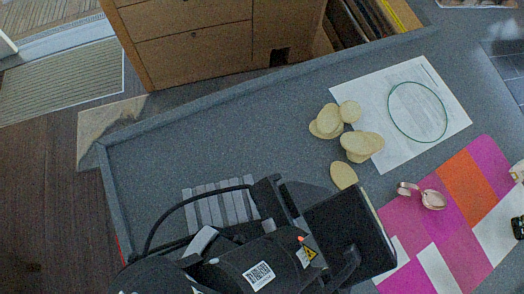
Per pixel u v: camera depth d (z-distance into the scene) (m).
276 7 1.308
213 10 1.227
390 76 0.616
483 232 0.479
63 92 1.624
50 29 1.851
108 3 1.015
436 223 0.485
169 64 1.473
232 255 0.187
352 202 0.190
